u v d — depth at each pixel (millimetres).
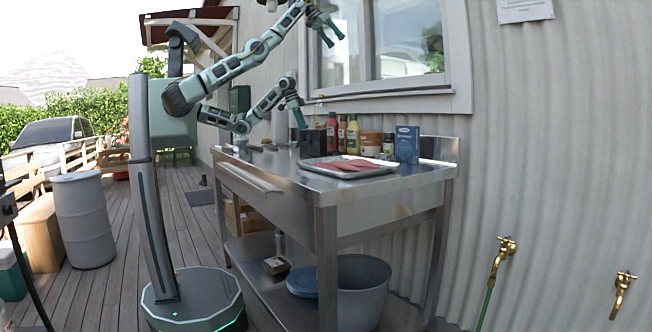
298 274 1430
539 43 686
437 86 1101
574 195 646
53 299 1168
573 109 621
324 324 754
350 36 3334
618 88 484
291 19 1028
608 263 540
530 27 688
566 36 594
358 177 797
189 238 2450
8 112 3802
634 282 441
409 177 826
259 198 1082
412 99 1140
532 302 768
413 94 1101
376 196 785
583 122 606
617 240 519
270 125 2514
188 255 2114
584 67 574
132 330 1142
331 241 713
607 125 540
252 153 1423
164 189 4290
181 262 1986
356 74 3416
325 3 1806
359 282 1210
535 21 676
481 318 820
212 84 916
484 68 879
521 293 799
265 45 979
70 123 4282
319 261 732
